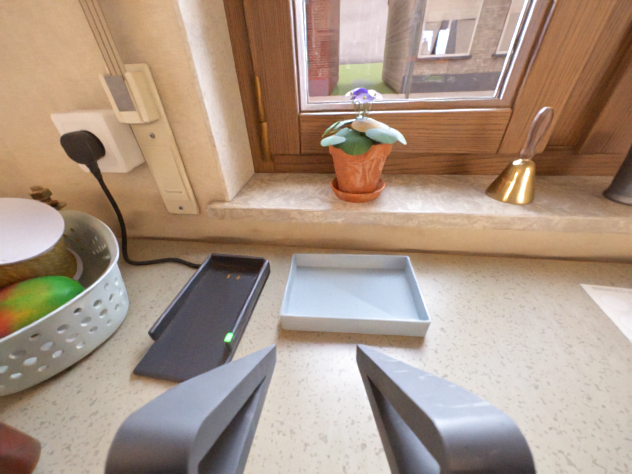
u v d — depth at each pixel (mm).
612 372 247
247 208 405
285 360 272
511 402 230
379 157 351
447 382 81
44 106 370
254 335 298
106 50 297
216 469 83
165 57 311
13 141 413
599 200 372
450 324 299
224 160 396
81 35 309
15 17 308
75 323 251
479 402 68
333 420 225
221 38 371
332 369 261
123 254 419
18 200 320
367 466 198
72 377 267
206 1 330
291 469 199
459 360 263
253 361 105
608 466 192
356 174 370
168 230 482
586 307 309
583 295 324
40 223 313
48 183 455
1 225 295
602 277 348
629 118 370
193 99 335
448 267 378
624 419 216
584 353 263
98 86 342
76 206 478
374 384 110
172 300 316
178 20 287
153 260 412
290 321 290
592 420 216
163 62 314
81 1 272
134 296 358
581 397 231
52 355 246
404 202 394
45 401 248
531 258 408
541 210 357
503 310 311
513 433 58
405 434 92
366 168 362
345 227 422
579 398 230
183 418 62
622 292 324
